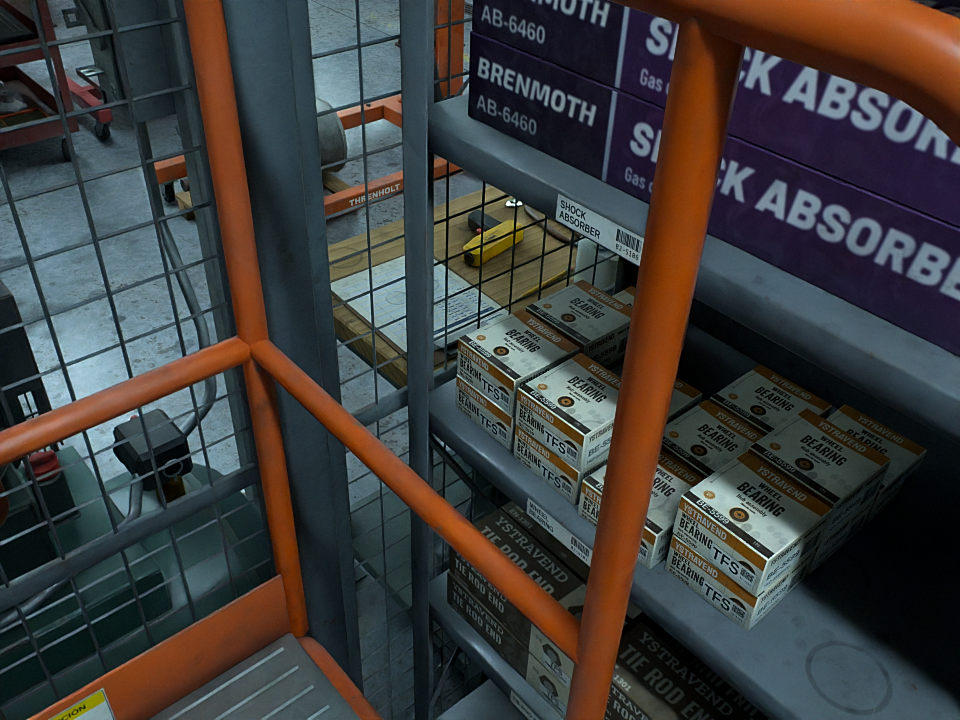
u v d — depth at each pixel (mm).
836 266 581
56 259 3396
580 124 706
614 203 684
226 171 627
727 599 788
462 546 565
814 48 259
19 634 1239
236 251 666
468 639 1171
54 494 1329
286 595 913
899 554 862
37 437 632
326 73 4982
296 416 927
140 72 1315
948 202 512
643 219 666
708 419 936
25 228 3569
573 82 694
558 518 887
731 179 617
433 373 1030
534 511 913
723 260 623
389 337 1543
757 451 829
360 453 630
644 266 347
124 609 1331
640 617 1066
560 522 885
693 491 787
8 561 1245
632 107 659
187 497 914
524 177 727
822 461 821
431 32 792
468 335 959
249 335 713
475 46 764
